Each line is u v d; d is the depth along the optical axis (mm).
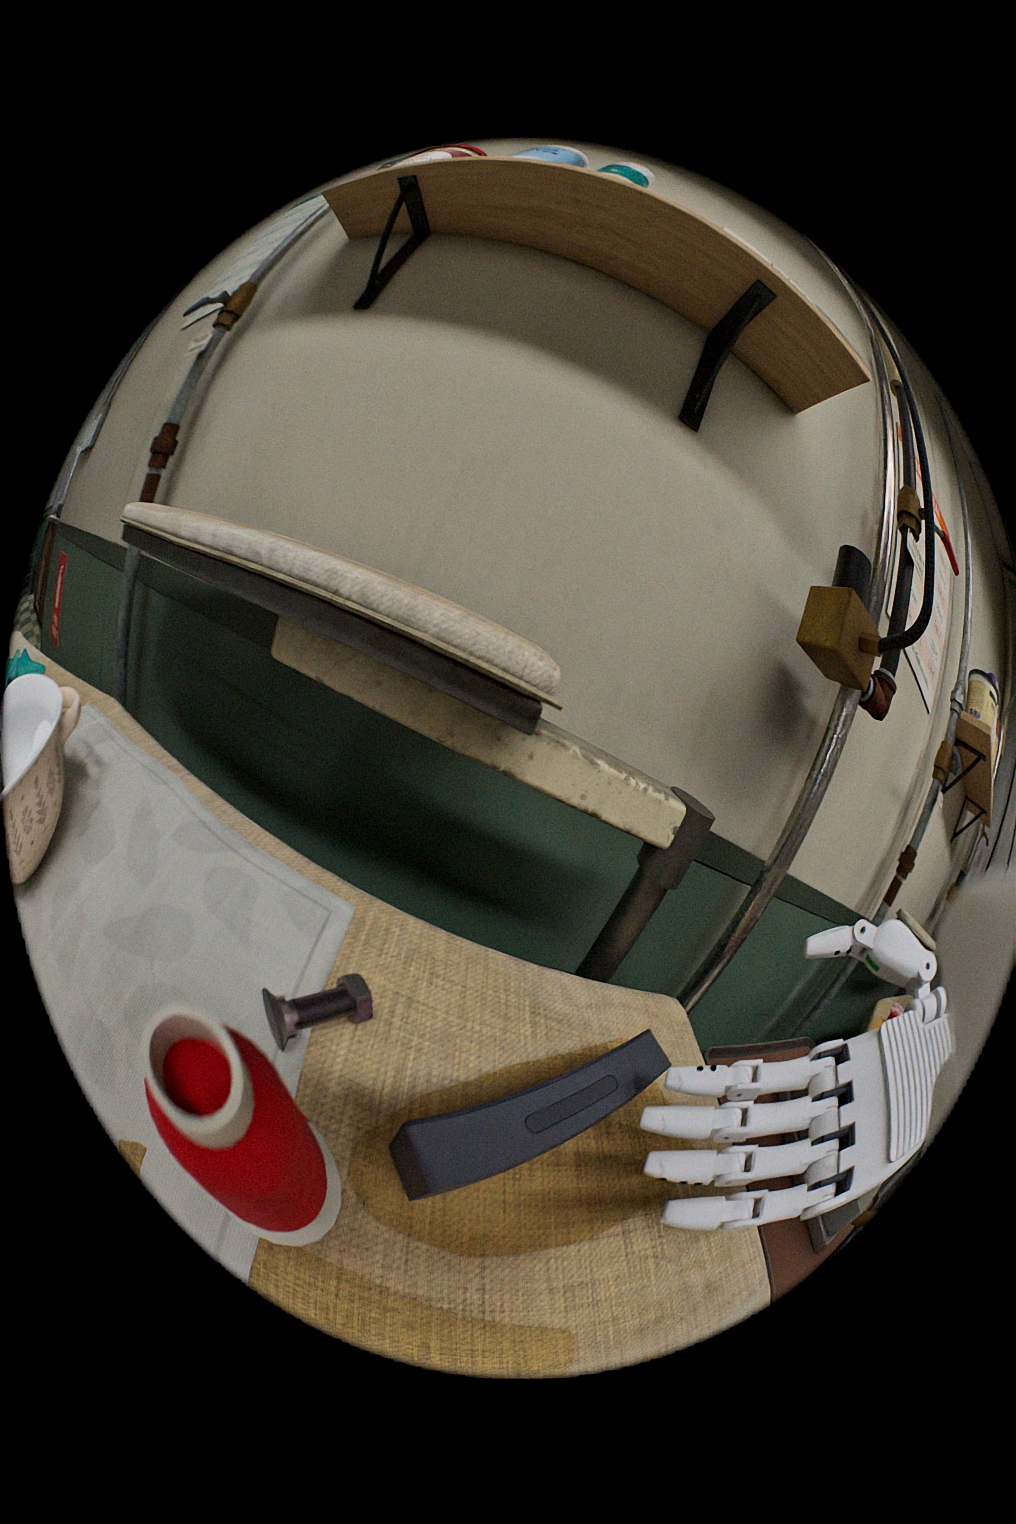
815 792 274
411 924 229
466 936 412
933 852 462
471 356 234
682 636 321
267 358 197
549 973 248
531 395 251
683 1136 93
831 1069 77
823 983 524
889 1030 63
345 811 363
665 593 309
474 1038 175
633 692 336
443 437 262
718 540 292
